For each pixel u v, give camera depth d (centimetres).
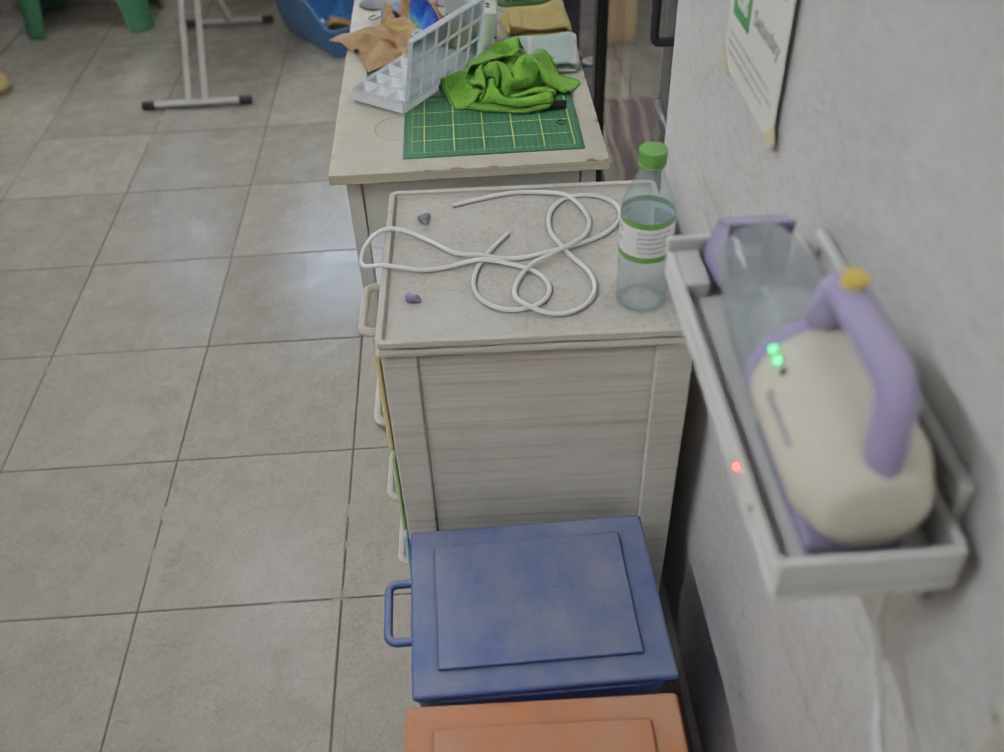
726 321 79.3
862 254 74.1
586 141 154.0
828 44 78.2
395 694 165.9
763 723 110.6
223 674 169.9
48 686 169.2
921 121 63.2
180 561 189.1
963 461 60.5
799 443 58.4
